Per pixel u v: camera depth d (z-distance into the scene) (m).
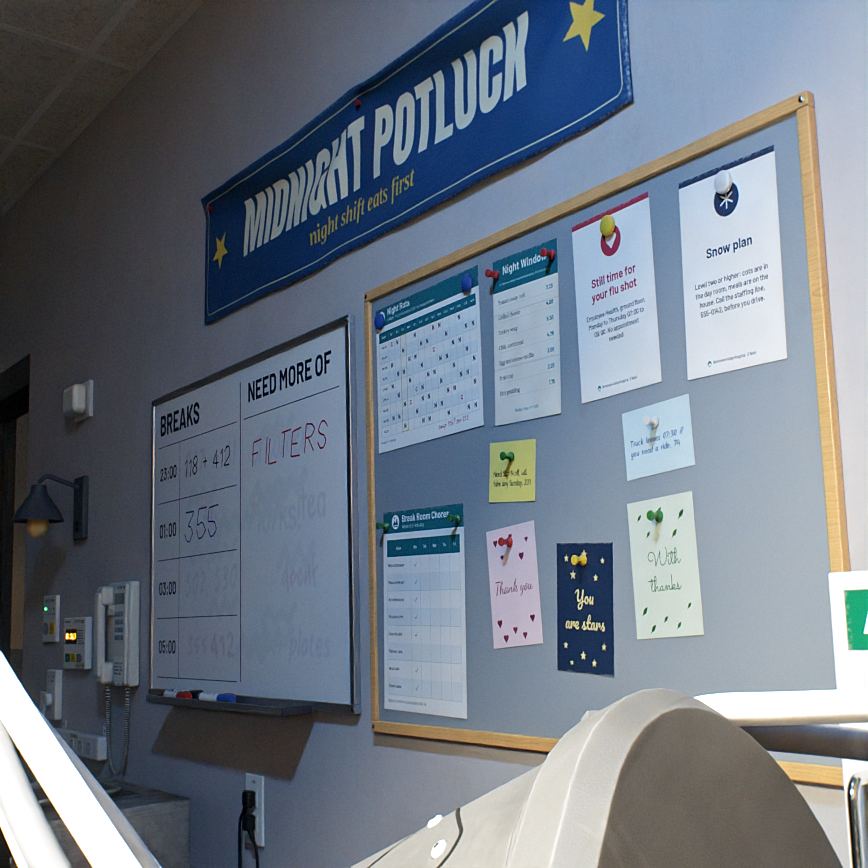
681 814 0.176
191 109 2.504
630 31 1.399
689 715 0.191
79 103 2.951
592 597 1.375
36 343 3.339
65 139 3.165
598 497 1.379
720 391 1.236
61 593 3.014
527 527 1.481
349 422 1.851
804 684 1.126
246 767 2.099
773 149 1.198
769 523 1.173
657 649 1.286
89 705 2.789
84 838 0.169
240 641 2.126
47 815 1.918
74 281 3.089
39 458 3.245
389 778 1.720
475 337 1.597
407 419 1.722
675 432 1.284
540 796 0.173
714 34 1.288
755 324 1.202
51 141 3.174
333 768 1.852
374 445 1.794
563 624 1.414
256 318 2.181
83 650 2.789
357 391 1.865
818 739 0.220
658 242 1.324
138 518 2.606
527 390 1.498
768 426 1.181
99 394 2.871
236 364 2.206
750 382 1.204
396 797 1.702
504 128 1.565
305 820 1.914
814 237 1.143
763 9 1.234
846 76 1.143
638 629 1.310
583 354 1.414
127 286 2.758
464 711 1.563
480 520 1.563
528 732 1.455
